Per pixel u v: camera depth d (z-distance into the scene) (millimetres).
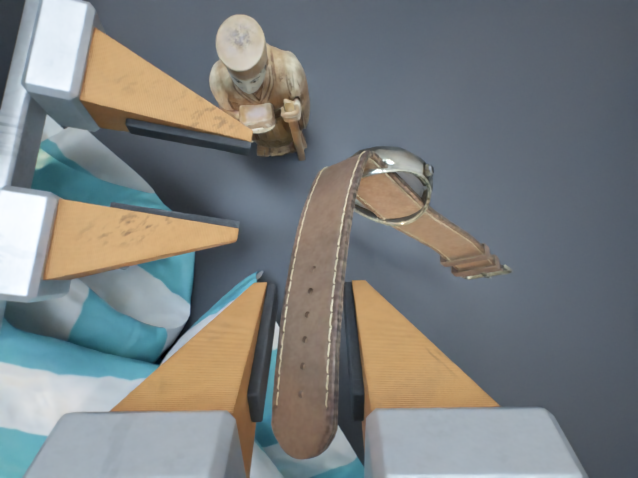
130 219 103
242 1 247
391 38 239
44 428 154
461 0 240
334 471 210
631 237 220
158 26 248
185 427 56
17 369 144
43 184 191
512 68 234
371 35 240
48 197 95
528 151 228
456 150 230
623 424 210
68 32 99
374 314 84
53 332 172
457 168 229
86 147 203
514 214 225
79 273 101
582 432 211
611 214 222
